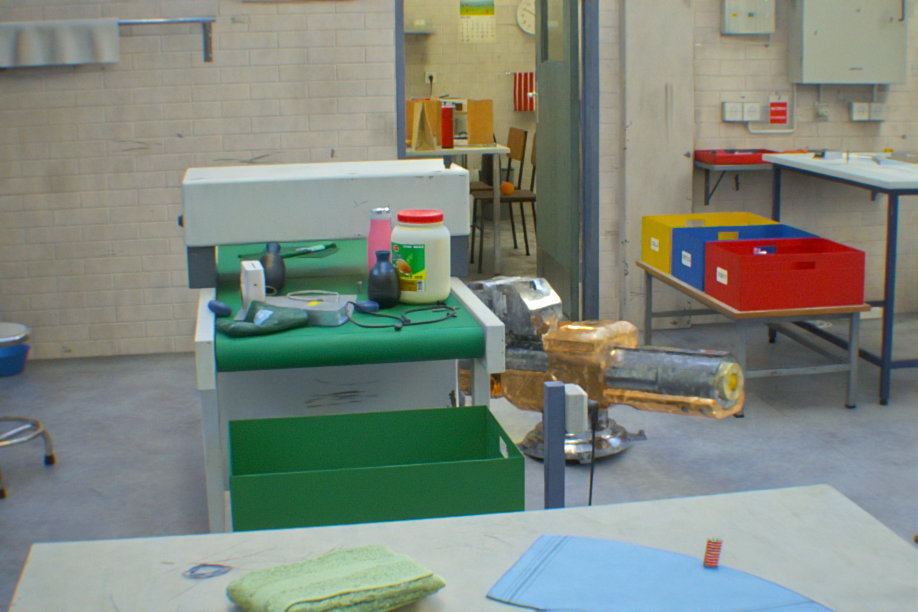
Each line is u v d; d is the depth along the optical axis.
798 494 1.475
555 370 4.345
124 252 5.802
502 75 10.299
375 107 5.906
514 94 10.268
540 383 4.393
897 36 6.141
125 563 1.289
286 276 3.674
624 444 4.350
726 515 1.415
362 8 5.809
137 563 1.290
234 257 4.018
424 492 2.482
